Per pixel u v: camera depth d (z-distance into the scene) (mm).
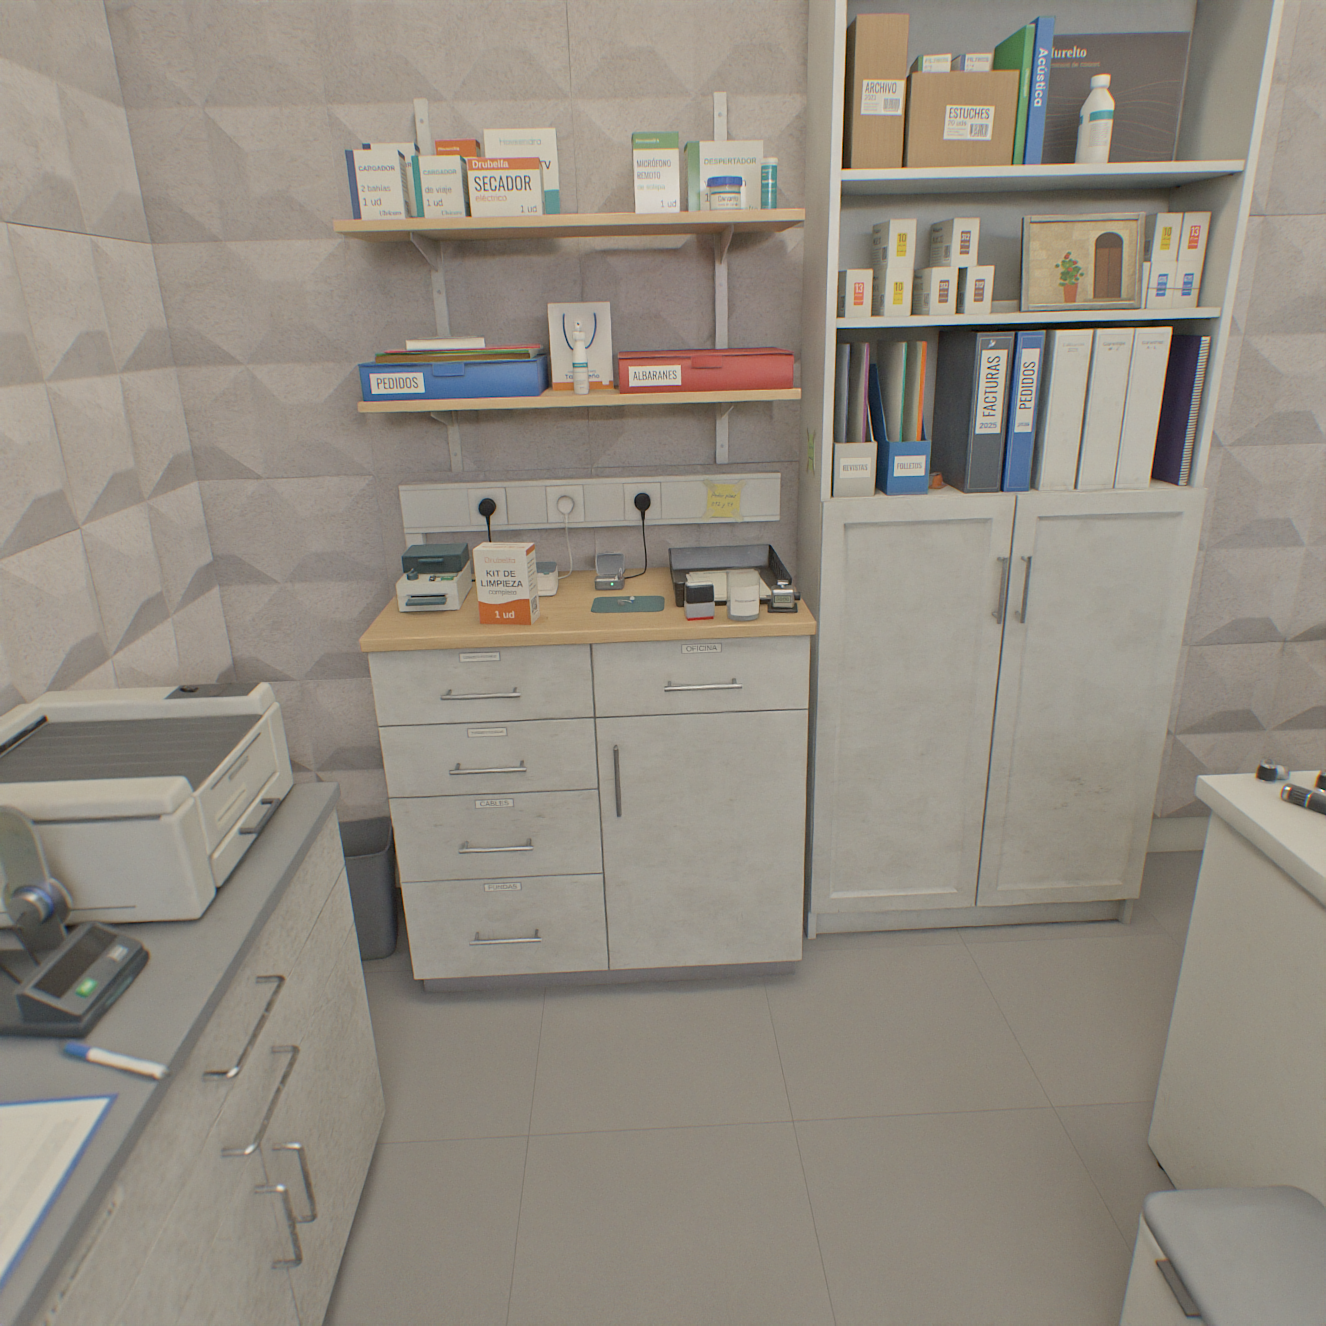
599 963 2088
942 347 2064
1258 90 1721
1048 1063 1915
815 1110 1818
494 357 1830
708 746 1918
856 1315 1447
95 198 1770
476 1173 1705
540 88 1925
